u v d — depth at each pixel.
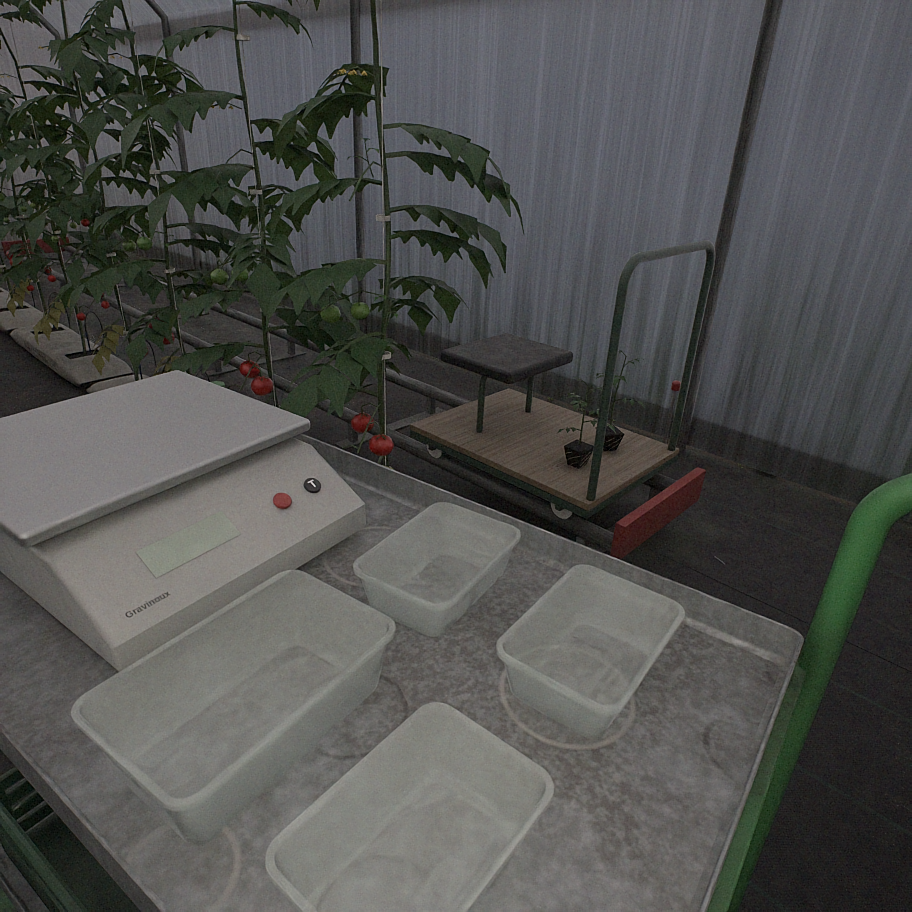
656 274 2.494
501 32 2.646
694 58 2.177
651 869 0.399
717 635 0.587
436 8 2.829
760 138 2.112
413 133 1.269
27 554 0.538
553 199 2.709
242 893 0.378
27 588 0.572
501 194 1.334
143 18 4.526
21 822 0.828
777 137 2.077
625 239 2.540
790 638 0.551
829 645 0.538
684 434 2.572
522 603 0.619
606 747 0.477
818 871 1.126
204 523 0.594
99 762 0.451
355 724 0.487
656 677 0.541
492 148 2.844
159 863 0.392
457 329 3.320
